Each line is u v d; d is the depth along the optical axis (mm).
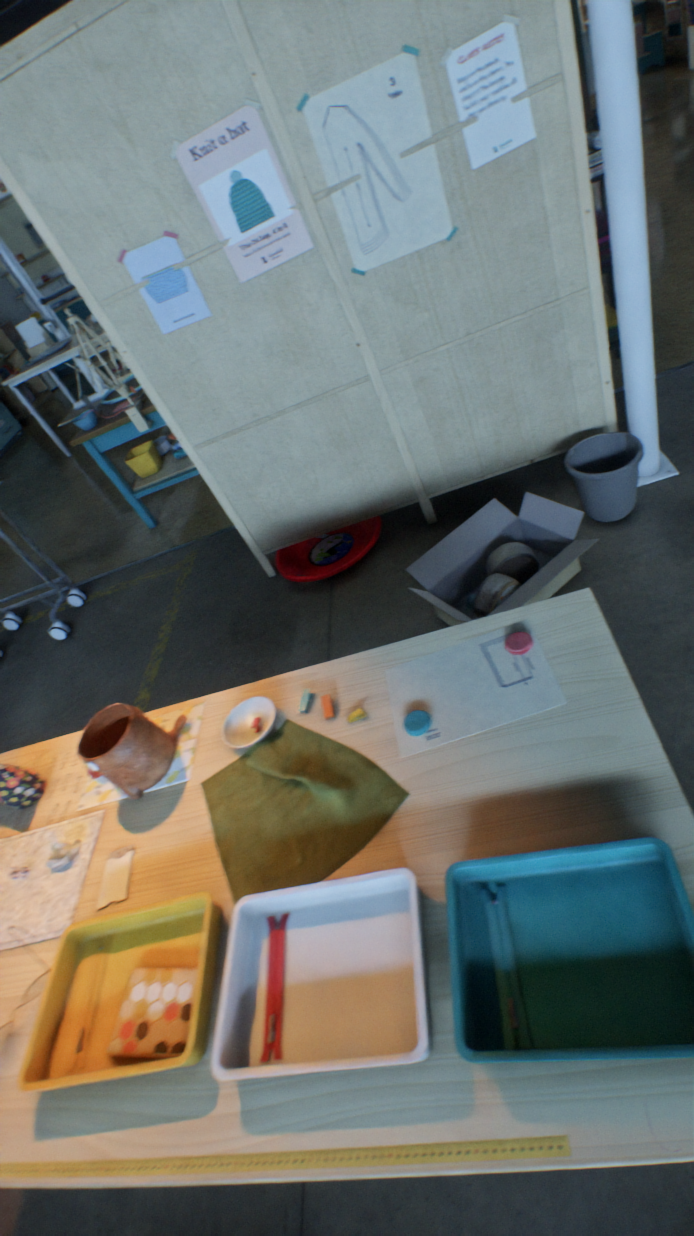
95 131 1784
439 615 2322
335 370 2302
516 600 1996
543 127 1793
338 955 808
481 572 2377
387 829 917
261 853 971
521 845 821
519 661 1047
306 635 2596
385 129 1790
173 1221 1312
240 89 1723
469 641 1126
